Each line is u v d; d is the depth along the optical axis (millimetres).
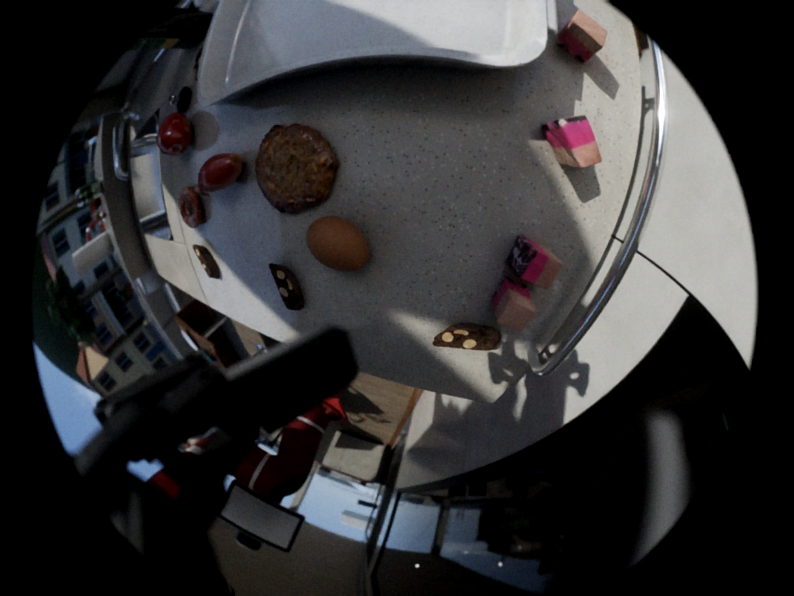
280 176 151
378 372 293
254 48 74
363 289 213
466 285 181
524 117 93
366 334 251
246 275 255
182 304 1746
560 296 159
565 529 1438
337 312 243
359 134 130
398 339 242
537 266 127
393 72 95
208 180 135
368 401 2322
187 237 253
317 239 145
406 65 90
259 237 210
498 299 165
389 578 628
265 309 285
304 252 206
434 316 210
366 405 2411
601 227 113
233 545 443
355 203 164
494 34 54
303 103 118
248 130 137
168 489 109
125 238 279
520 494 2576
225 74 86
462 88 93
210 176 133
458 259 169
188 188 176
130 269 324
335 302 234
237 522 238
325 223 145
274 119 129
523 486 2723
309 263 212
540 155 105
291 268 223
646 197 55
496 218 142
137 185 239
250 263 238
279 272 212
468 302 190
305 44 78
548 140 95
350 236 150
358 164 144
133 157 181
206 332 1435
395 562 1020
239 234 216
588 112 68
